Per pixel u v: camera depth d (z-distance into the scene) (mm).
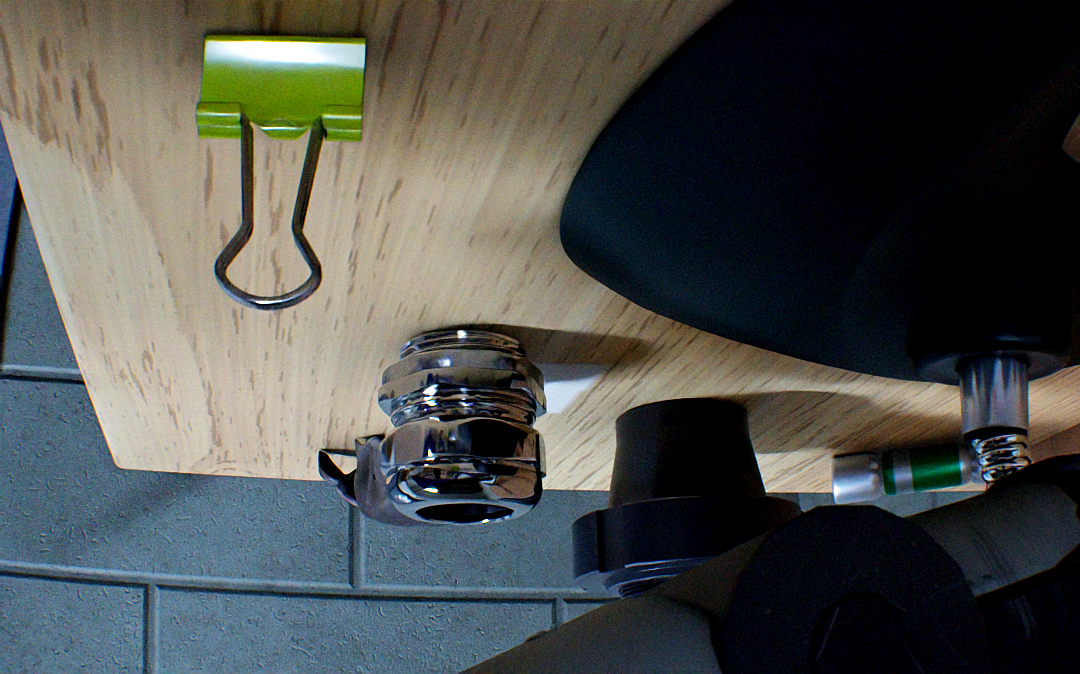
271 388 259
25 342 1155
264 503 1162
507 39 139
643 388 266
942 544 113
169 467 325
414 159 166
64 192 170
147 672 1072
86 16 129
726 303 171
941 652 103
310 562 1152
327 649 1125
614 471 280
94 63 138
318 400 268
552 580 1205
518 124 158
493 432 218
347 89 136
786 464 338
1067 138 162
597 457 322
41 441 1125
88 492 1120
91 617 1076
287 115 135
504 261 200
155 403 268
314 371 249
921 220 139
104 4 127
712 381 263
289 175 169
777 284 158
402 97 151
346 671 1122
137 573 1104
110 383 254
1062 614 111
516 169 170
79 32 132
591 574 263
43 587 1074
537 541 1216
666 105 146
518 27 137
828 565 103
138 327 223
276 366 246
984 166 132
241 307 215
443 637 1158
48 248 188
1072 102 127
